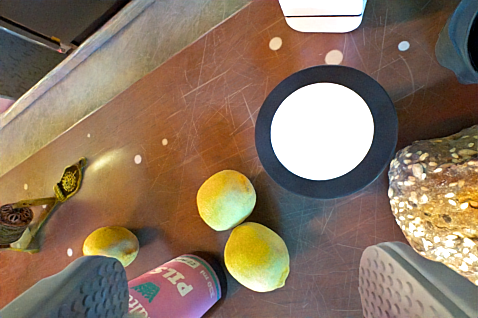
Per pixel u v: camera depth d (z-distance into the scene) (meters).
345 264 0.194
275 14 0.227
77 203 0.326
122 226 0.292
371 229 0.188
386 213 0.184
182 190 0.260
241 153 0.234
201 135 0.253
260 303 0.220
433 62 0.177
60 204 0.340
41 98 0.413
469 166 0.142
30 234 0.360
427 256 0.155
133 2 0.313
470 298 0.055
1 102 1.062
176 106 0.268
